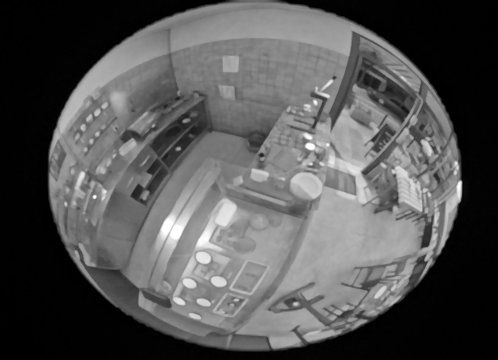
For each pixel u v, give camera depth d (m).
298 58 0.910
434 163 0.776
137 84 0.980
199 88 1.707
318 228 1.695
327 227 1.698
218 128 2.510
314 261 1.438
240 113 2.015
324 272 1.324
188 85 1.672
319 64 0.889
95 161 0.925
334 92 1.157
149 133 1.343
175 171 2.098
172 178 2.030
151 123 1.324
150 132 1.352
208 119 2.260
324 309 0.819
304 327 0.558
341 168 2.226
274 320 0.813
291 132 1.269
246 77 1.375
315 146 1.189
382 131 1.806
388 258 1.216
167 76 1.367
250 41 0.801
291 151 1.142
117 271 0.856
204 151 2.318
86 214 0.602
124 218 1.152
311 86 1.219
